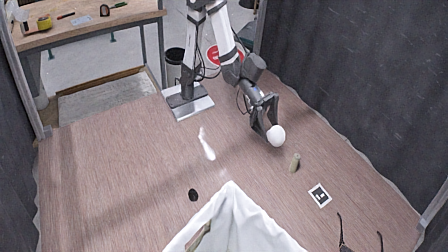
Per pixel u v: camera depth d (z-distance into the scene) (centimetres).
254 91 84.9
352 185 83.6
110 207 72.1
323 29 96.6
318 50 101.1
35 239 61.2
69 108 202.4
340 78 96.3
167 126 97.4
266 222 49.2
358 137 93.6
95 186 76.5
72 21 164.4
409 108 73.1
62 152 84.5
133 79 238.2
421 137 72.5
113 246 64.4
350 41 88.5
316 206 77.3
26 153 75.5
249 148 92.4
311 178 84.8
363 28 82.1
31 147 79.7
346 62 92.1
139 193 76.2
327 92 103.4
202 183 80.4
